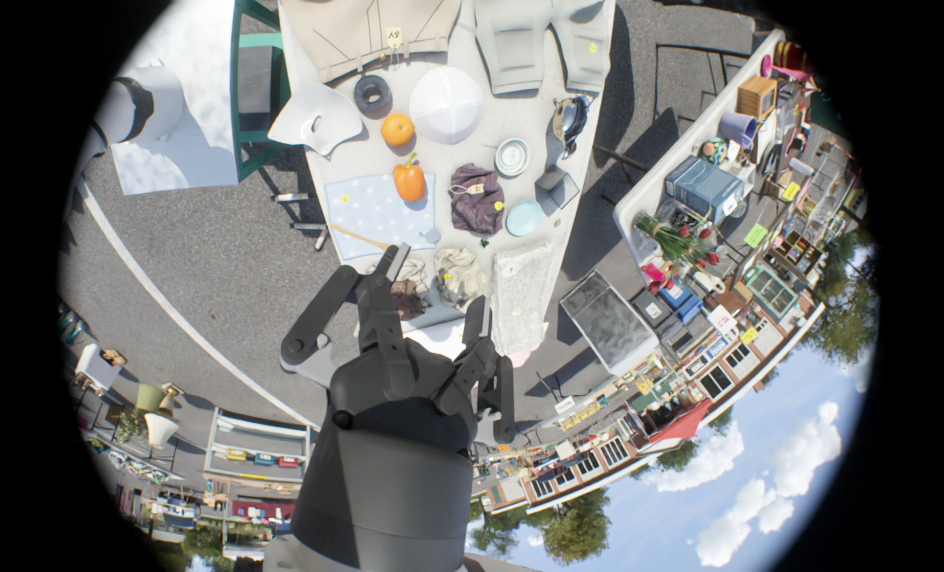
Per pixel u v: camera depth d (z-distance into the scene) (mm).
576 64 438
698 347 3969
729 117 594
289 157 968
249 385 1926
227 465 3307
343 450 75
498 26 351
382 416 101
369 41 328
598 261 2200
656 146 1495
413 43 352
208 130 326
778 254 3201
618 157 983
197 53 216
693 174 698
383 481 68
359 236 605
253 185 976
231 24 215
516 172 608
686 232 696
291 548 58
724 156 647
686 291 2419
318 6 256
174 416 1892
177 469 3142
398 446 78
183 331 1300
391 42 336
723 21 781
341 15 277
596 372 4619
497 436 136
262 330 1573
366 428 92
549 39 409
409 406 111
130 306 971
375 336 135
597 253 2118
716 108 609
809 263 2595
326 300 109
